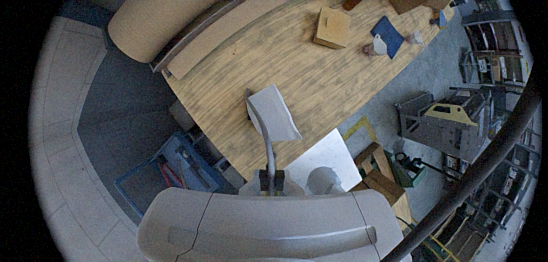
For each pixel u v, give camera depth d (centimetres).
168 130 107.0
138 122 77.3
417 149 171.4
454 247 120.7
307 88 51.4
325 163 76.6
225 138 51.1
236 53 46.2
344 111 54.6
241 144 52.2
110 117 51.0
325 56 49.9
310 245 8.0
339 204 10.9
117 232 27.1
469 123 60.6
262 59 47.7
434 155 182.5
